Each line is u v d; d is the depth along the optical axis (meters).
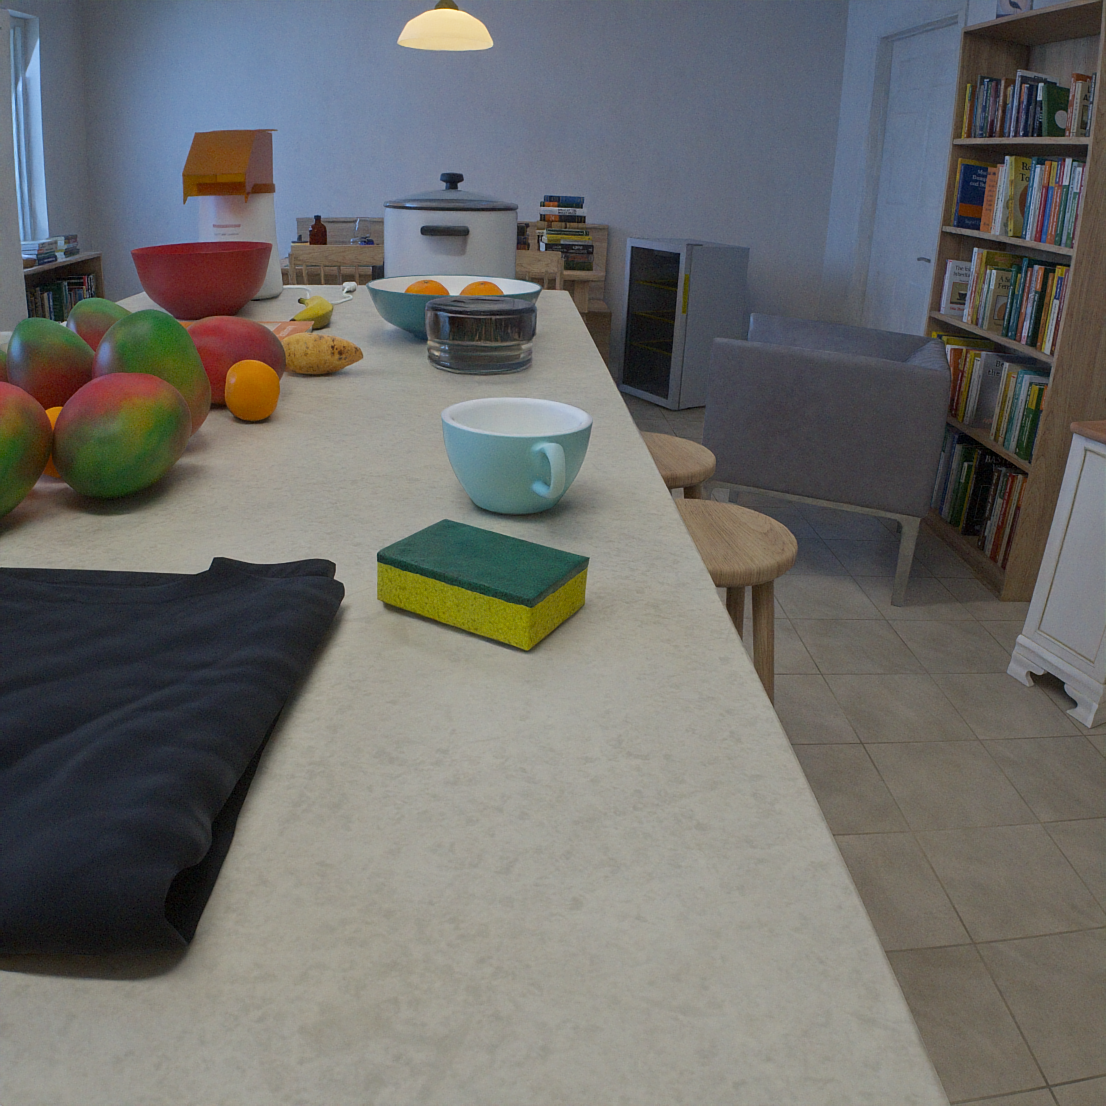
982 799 1.769
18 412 0.564
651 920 0.296
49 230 4.349
